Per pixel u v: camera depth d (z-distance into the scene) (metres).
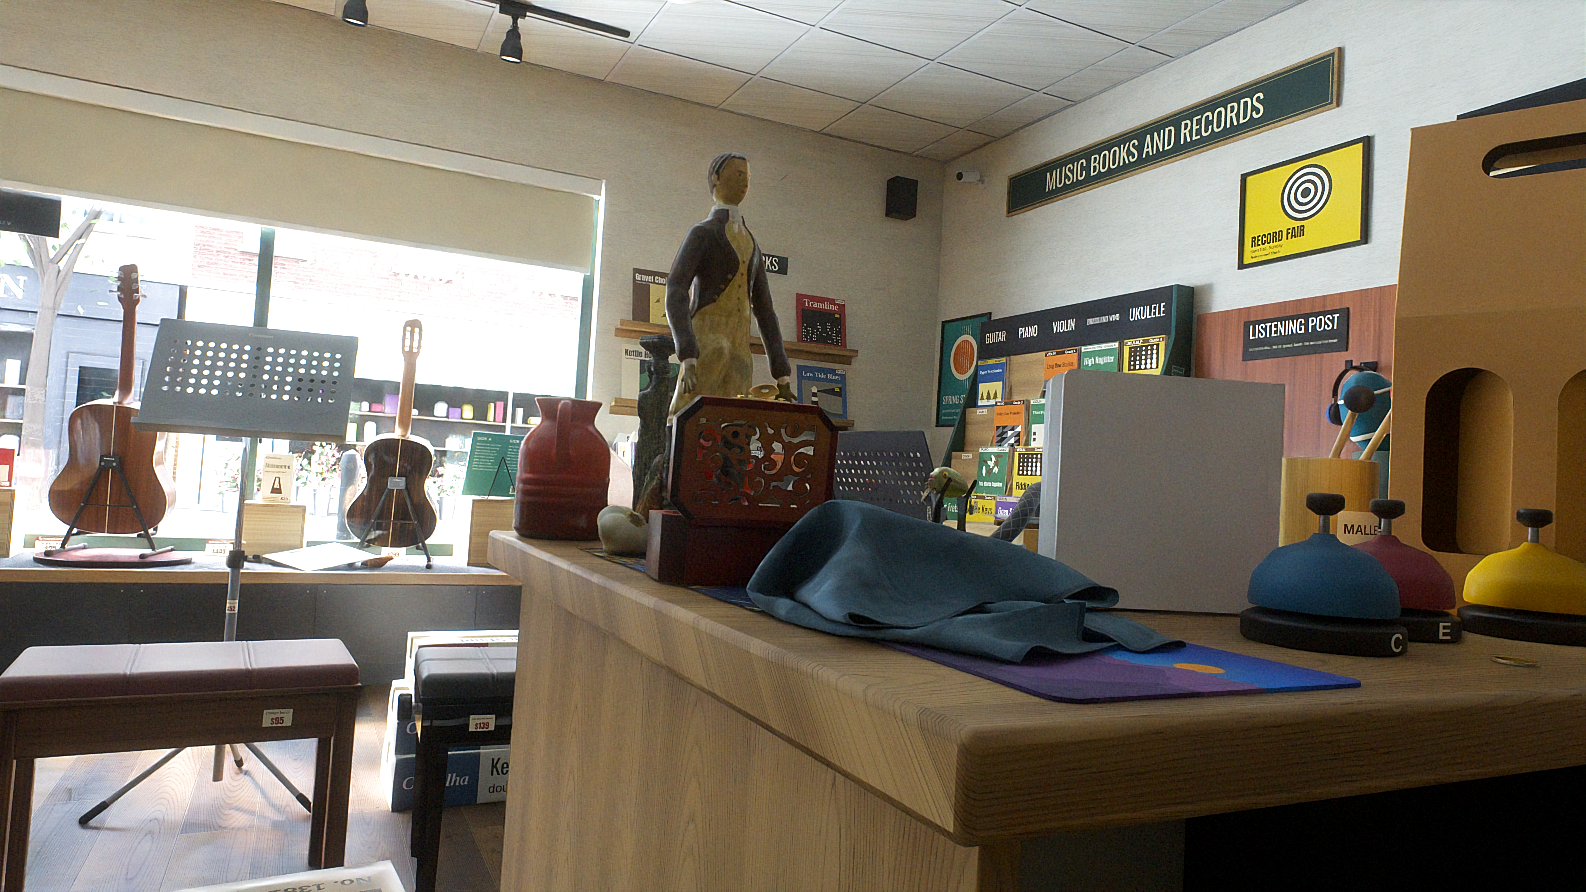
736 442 0.617
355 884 0.901
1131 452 0.639
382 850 2.288
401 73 4.629
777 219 5.490
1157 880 0.893
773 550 0.522
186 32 4.247
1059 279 4.997
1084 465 0.635
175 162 4.252
